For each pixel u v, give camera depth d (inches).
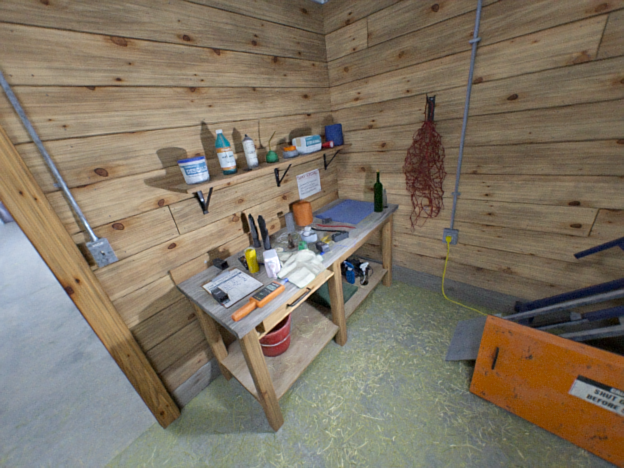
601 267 57.24
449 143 66.79
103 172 42.24
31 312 114.55
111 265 45.52
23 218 35.57
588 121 49.50
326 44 77.64
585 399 40.37
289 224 71.73
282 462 49.55
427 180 74.47
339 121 85.66
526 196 60.69
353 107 80.39
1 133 32.73
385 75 70.25
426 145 69.78
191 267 56.47
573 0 44.88
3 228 296.03
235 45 55.74
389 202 85.80
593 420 40.90
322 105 81.90
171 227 52.38
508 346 45.19
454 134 65.21
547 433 47.86
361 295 80.57
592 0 43.60
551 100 51.59
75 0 36.24
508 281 71.21
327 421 55.23
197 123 52.54
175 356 58.41
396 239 90.06
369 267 94.82
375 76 72.09
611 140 48.58
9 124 33.73
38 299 124.88
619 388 36.76
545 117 53.15
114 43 40.31
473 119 61.32
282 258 56.07
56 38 35.52
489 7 51.93
